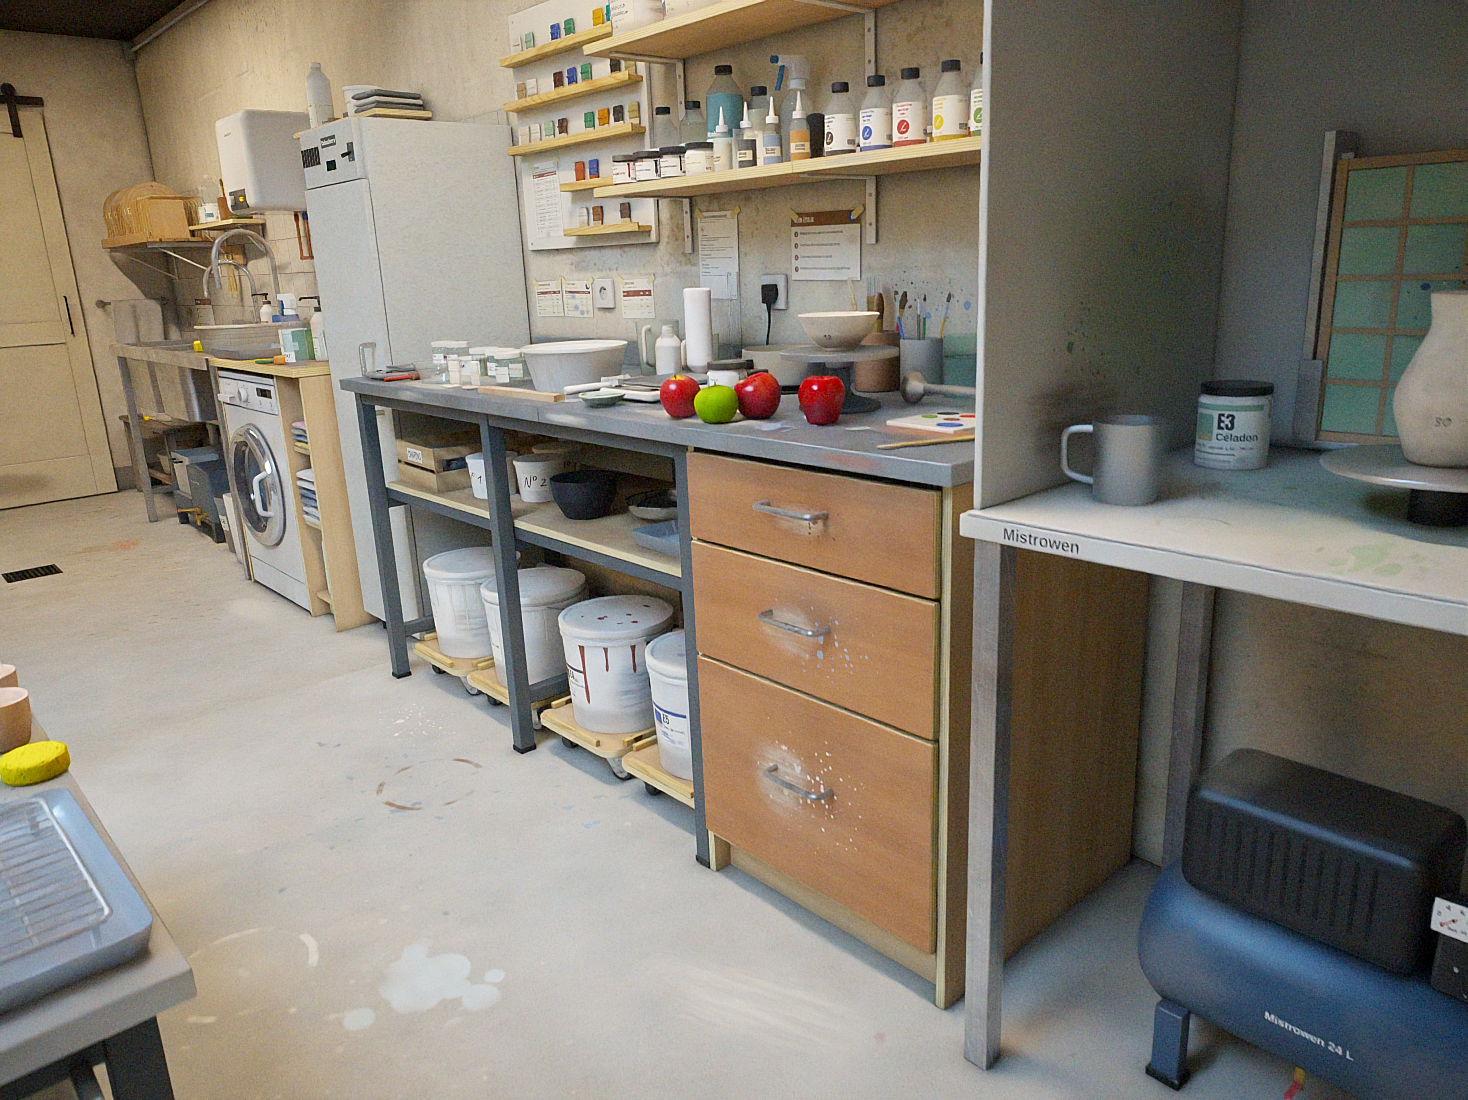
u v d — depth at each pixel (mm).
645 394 2115
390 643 3108
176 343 5243
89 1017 825
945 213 2082
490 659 2947
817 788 1754
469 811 2338
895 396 2081
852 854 1722
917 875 1618
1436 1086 1223
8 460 5731
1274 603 1756
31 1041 800
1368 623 1652
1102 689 1843
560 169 2993
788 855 1851
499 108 3194
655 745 2399
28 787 1200
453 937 1898
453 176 3061
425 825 2287
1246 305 1676
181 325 6193
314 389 3359
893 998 1697
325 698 2998
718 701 1912
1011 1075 1528
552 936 1890
